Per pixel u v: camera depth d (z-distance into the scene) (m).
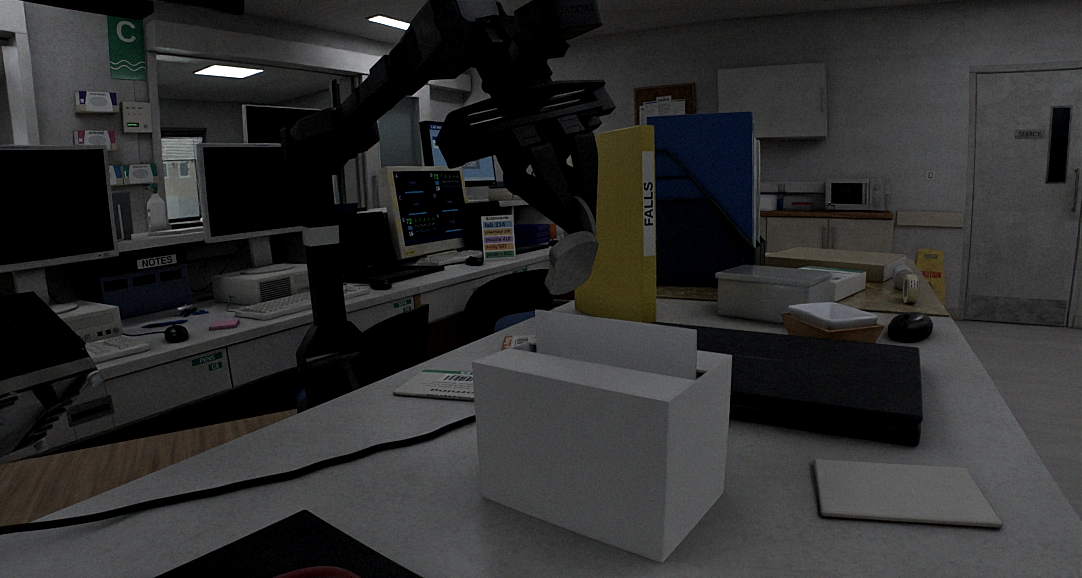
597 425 0.365
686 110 5.253
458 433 0.569
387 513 0.424
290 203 2.066
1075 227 3.841
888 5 4.193
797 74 4.444
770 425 0.550
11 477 0.706
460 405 0.645
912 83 4.255
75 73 3.040
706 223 1.257
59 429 1.090
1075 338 3.674
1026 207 4.000
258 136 2.669
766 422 0.550
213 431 0.890
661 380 0.367
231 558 0.315
